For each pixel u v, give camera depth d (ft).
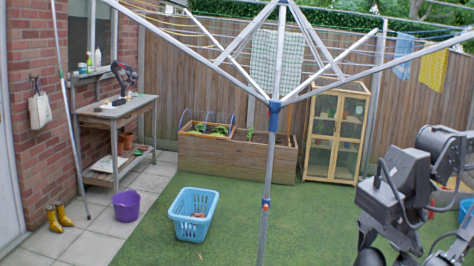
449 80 13.324
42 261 6.888
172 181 12.309
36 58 7.603
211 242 8.796
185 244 8.571
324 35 13.573
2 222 6.917
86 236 8.216
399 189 1.489
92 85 10.795
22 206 7.666
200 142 12.909
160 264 7.631
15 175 7.368
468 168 1.649
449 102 13.544
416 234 1.570
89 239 8.114
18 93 7.042
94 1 10.571
